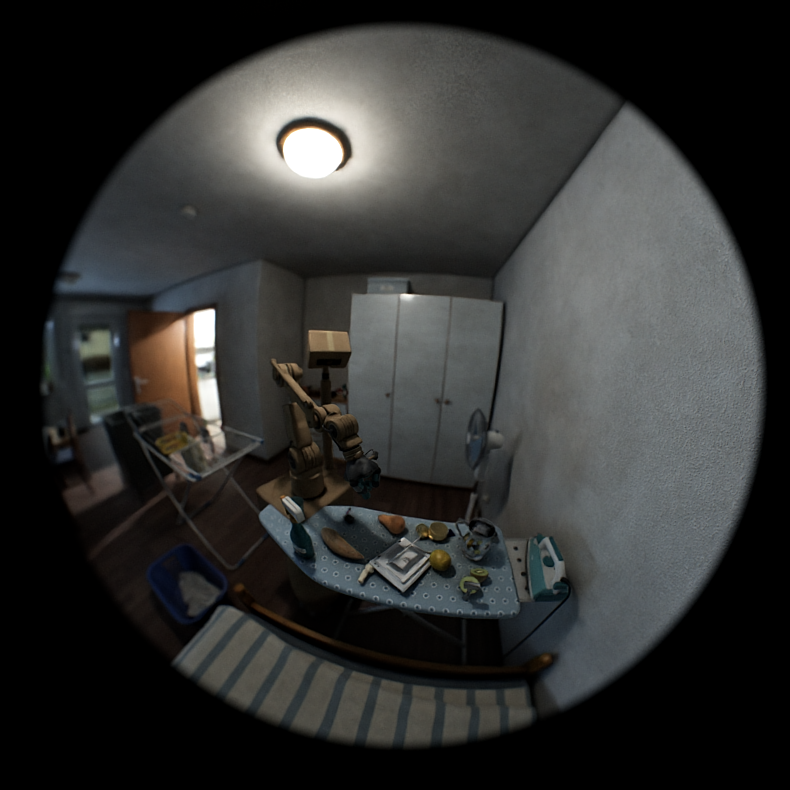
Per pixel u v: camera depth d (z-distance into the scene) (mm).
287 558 961
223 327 2047
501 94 297
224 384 2197
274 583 935
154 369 1786
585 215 542
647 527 266
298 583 819
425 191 917
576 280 684
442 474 2140
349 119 453
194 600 578
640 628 145
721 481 127
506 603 394
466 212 1071
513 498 1132
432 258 1899
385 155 660
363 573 484
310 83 275
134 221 603
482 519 608
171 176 453
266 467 2199
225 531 1203
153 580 486
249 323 1955
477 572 484
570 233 673
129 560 563
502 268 1842
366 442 2231
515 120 385
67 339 1088
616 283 457
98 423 1762
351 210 1127
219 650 270
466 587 403
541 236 961
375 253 1860
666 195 191
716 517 114
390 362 2017
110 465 1219
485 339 1815
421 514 1794
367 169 754
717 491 129
